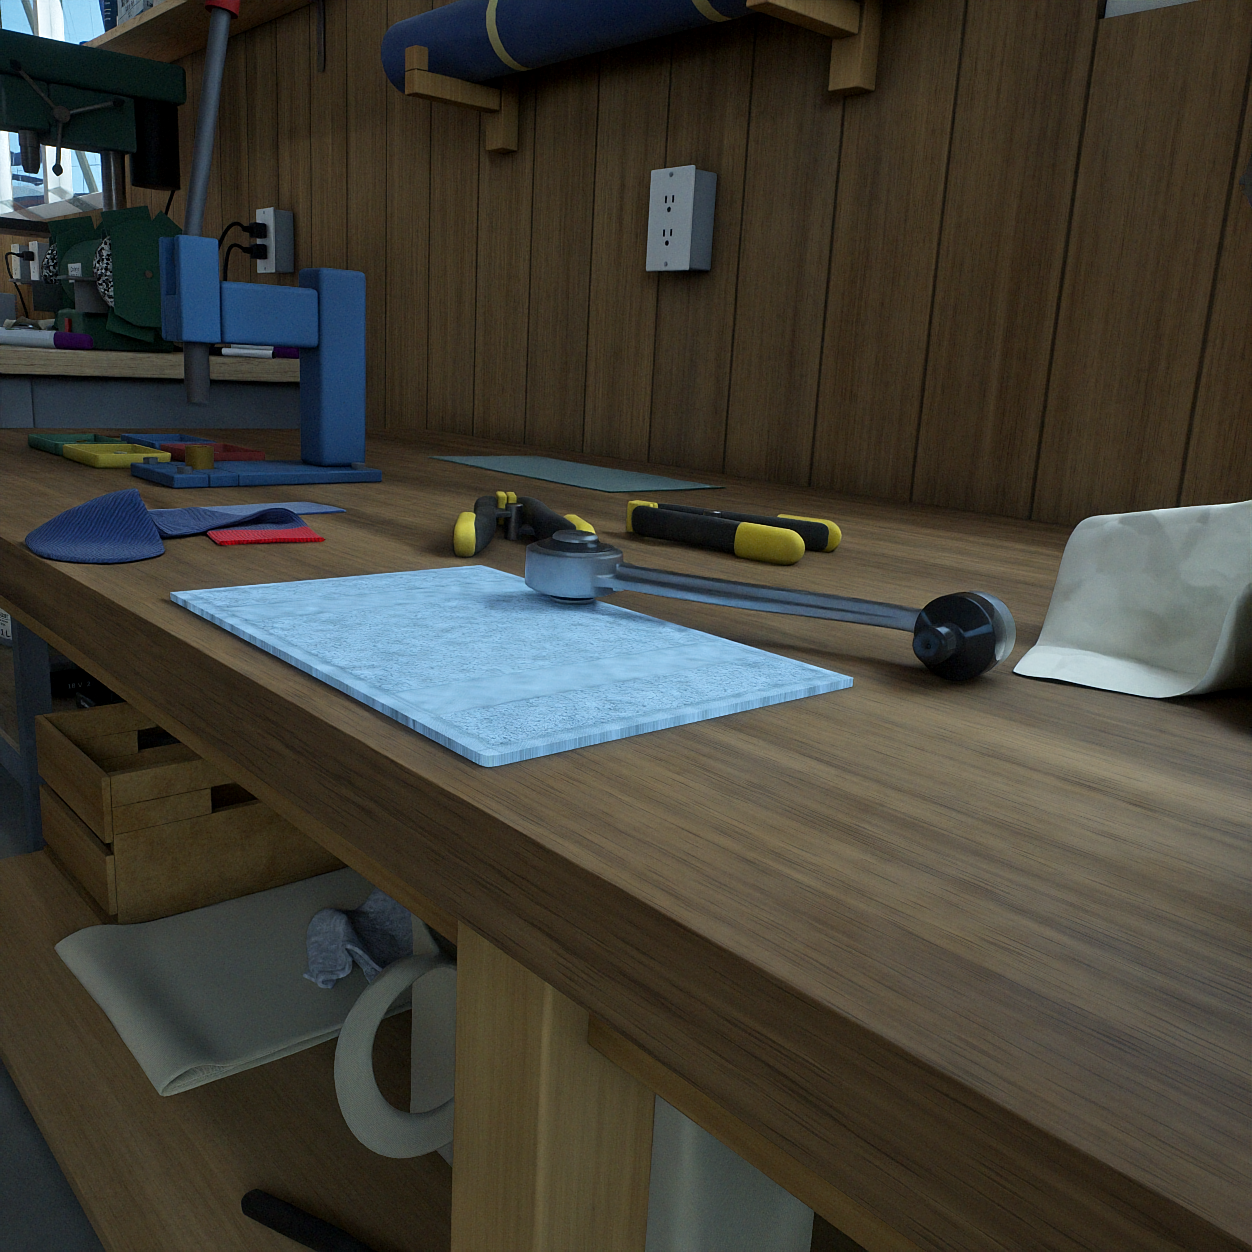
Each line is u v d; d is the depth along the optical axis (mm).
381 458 1363
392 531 825
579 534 598
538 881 314
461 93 1595
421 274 1898
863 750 402
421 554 739
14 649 1849
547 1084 415
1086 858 320
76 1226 1214
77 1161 999
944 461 1191
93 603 590
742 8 1211
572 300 1614
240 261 2416
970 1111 215
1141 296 1021
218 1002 1239
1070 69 1046
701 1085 272
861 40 1175
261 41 2233
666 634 540
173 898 1428
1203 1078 221
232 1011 1224
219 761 671
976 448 1162
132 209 1835
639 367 1525
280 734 432
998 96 1101
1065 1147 200
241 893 1489
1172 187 991
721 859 307
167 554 693
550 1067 414
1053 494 1105
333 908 1382
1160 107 991
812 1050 243
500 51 1485
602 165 1535
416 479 1163
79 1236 1201
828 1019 239
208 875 1453
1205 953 270
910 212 1188
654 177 1401
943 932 273
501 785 351
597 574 576
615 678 461
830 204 1263
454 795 342
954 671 496
